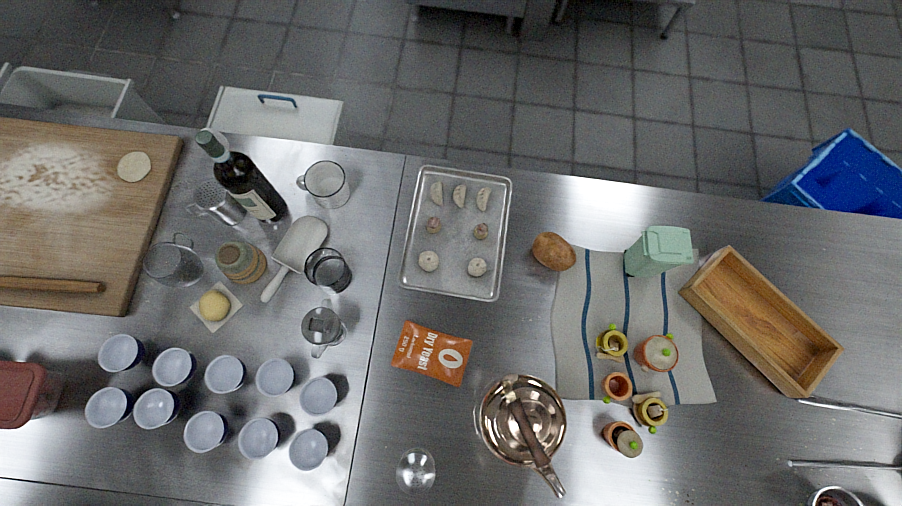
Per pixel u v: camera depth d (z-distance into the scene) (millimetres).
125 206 935
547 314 922
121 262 895
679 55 2176
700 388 883
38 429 814
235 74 2036
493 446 723
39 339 866
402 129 1974
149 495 791
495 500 806
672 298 942
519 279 944
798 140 2040
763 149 2017
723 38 2223
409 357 853
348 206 983
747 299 937
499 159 1944
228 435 823
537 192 1012
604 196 1016
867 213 1804
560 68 2119
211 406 838
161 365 820
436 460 824
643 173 1950
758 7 2300
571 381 878
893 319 947
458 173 1006
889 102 2131
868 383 901
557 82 2092
